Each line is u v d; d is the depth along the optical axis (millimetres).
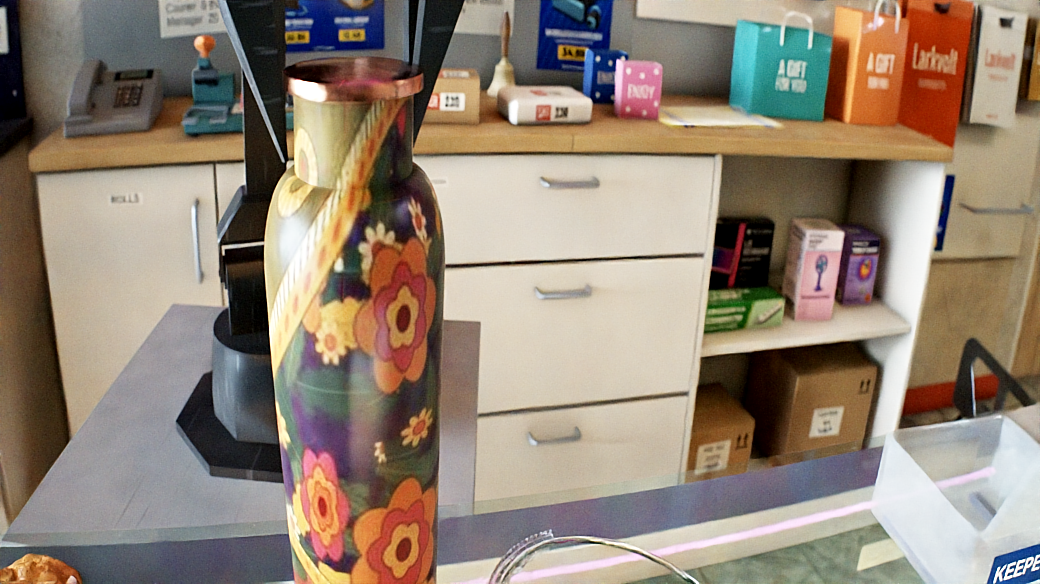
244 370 683
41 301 1682
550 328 1691
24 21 1532
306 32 1730
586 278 1680
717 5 1983
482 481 1758
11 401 1469
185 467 674
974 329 2670
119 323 1418
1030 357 2955
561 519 490
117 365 1441
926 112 2207
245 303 702
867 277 2098
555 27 1894
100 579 398
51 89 1596
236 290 694
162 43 1638
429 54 301
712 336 1888
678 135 1633
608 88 1839
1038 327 2916
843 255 2094
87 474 644
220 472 667
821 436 2137
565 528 483
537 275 1646
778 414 2154
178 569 416
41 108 1600
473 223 1572
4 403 1430
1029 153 2479
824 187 2258
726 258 2124
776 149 1704
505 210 1583
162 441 703
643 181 1651
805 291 1975
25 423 1543
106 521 597
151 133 1401
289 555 439
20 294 1547
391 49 1799
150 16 1613
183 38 1650
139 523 602
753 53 1850
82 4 1556
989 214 2497
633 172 1638
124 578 402
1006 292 2672
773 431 2183
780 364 2142
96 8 1569
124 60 1622
